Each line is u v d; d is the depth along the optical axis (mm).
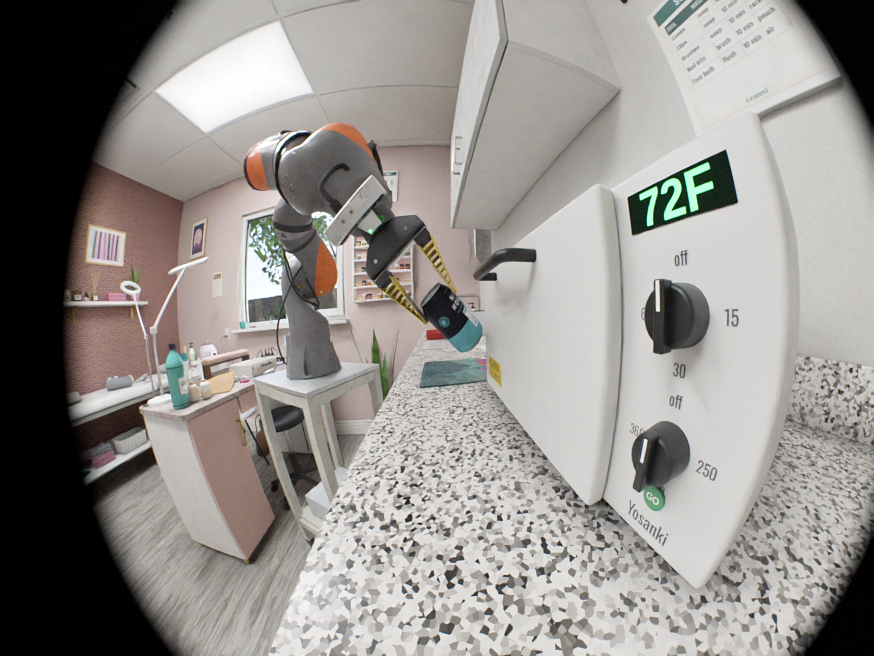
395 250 293
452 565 94
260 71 502
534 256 175
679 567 55
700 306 58
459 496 152
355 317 1758
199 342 1221
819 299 83
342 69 787
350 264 1709
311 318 659
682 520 61
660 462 67
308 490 1016
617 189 99
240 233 1333
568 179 600
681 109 214
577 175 554
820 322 83
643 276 92
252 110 709
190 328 1163
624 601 59
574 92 360
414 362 632
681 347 65
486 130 513
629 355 104
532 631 57
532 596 74
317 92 874
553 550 100
